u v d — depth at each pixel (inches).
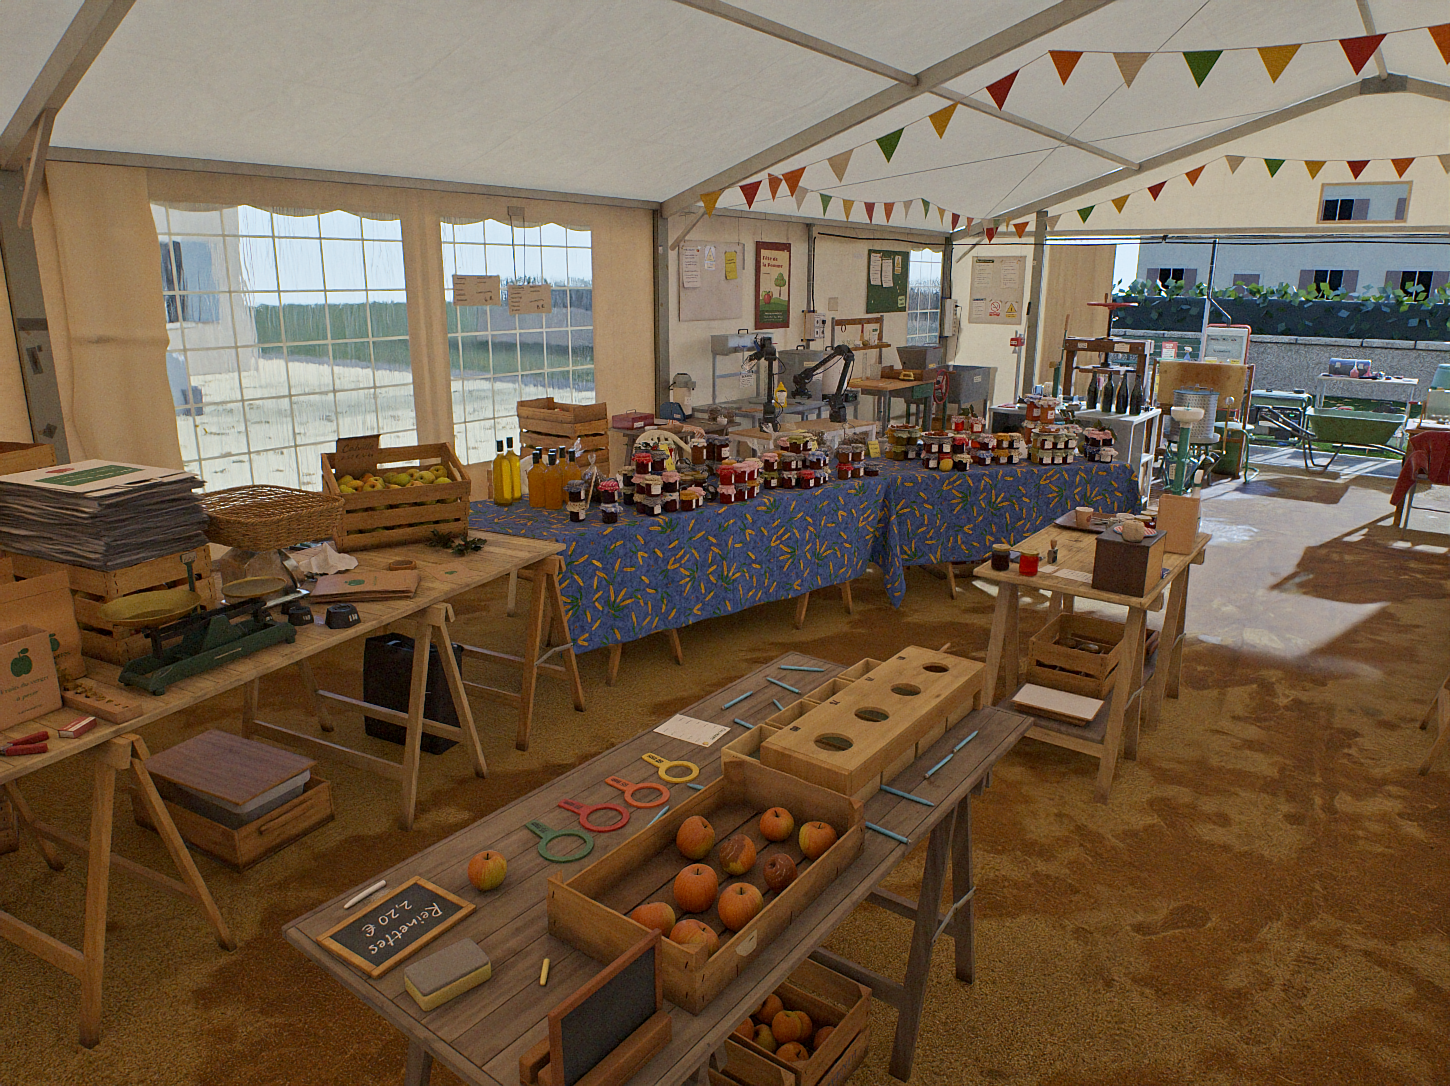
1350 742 147.04
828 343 351.72
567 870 65.54
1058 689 145.04
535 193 228.34
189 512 103.77
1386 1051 86.84
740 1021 52.86
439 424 219.52
